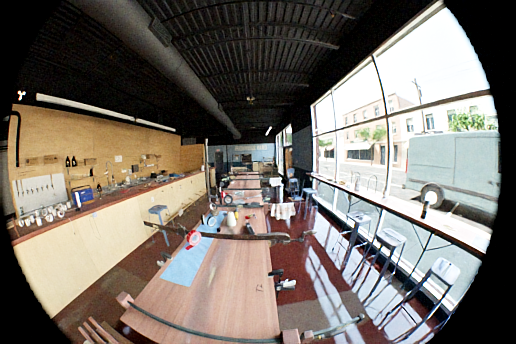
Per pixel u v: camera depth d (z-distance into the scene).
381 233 0.885
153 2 0.643
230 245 0.780
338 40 1.521
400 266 0.657
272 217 3.112
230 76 3.203
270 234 0.827
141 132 3.840
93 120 1.828
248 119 8.114
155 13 0.853
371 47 0.961
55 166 0.782
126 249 1.314
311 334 0.170
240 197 1.840
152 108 4.514
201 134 8.467
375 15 0.569
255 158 11.694
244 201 1.671
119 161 2.873
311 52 2.070
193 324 0.233
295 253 1.730
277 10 1.131
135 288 0.798
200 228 0.981
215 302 0.352
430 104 0.444
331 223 2.439
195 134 8.487
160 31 0.805
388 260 0.641
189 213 3.310
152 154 4.300
